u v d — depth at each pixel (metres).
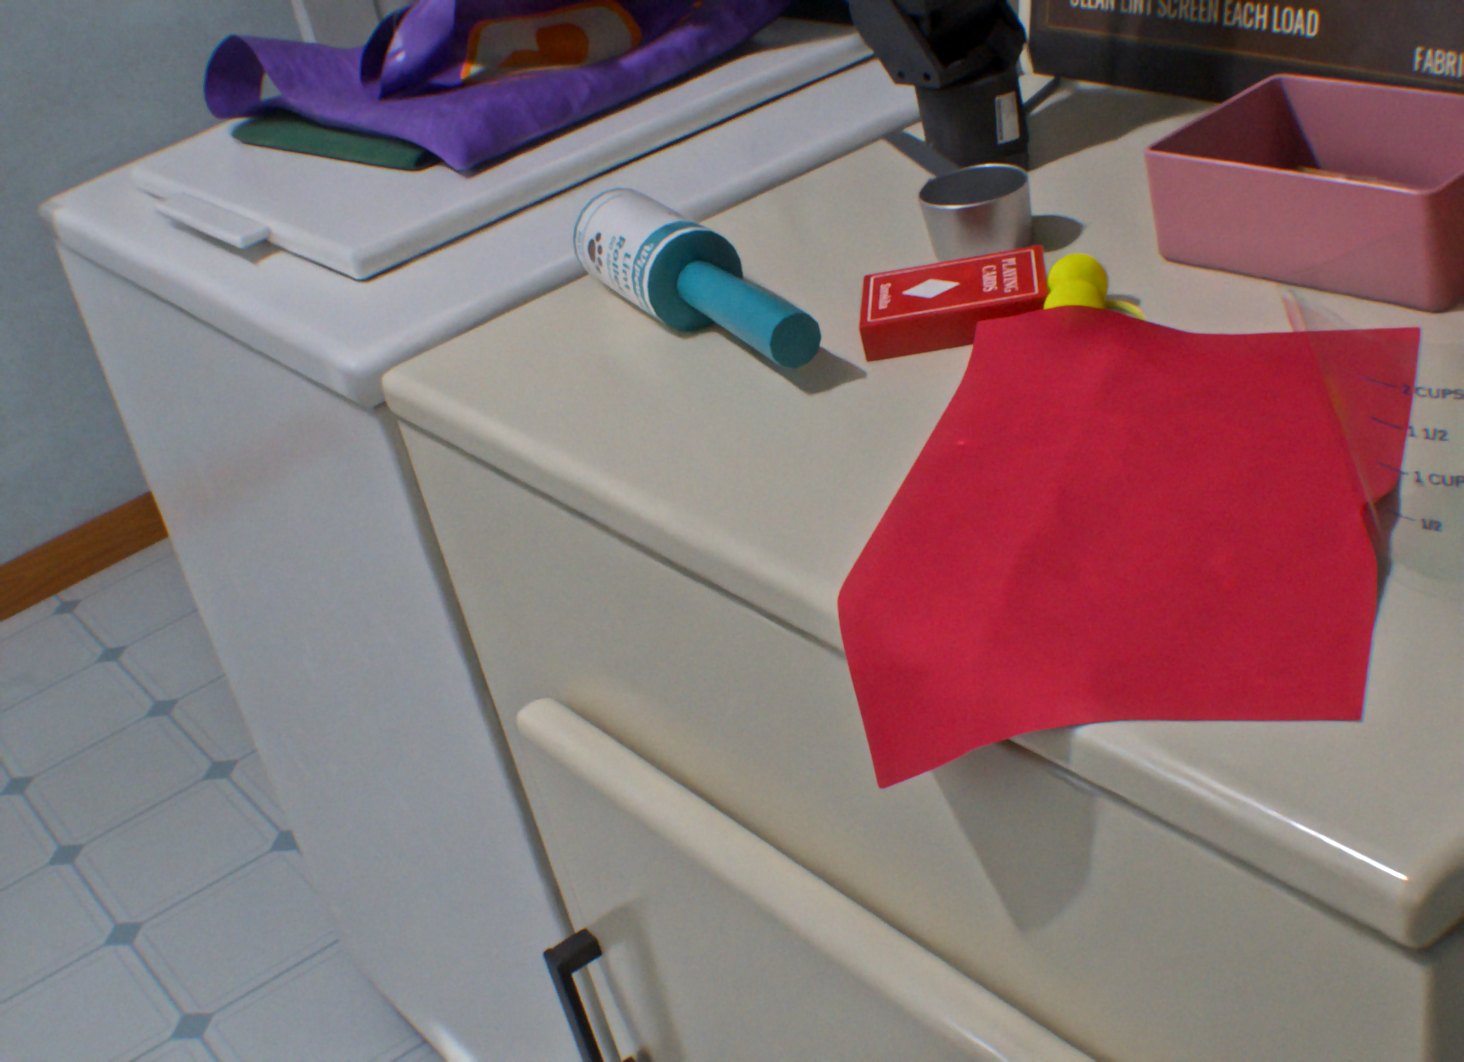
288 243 1.320
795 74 1.387
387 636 1.344
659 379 1.007
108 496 3.166
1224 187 0.938
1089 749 0.675
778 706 0.876
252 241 1.335
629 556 0.936
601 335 1.077
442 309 1.170
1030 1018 0.800
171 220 1.488
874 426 0.906
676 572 0.902
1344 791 0.610
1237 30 1.153
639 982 1.124
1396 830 0.588
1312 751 0.631
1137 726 0.665
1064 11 1.269
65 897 2.375
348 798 1.682
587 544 0.972
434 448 1.092
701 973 1.027
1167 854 0.671
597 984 1.316
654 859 1.004
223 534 1.619
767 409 0.947
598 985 1.315
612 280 1.080
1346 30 1.086
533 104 1.340
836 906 0.886
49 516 3.116
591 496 0.931
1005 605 0.743
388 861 1.667
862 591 0.781
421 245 1.259
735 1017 1.015
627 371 1.025
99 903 2.348
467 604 1.169
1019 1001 0.814
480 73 1.497
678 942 1.034
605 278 1.092
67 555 3.138
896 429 0.898
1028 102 1.244
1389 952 0.592
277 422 1.331
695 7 1.464
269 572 1.544
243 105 1.616
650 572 0.924
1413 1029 0.598
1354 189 0.878
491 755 1.270
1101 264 0.950
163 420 1.617
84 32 2.930
